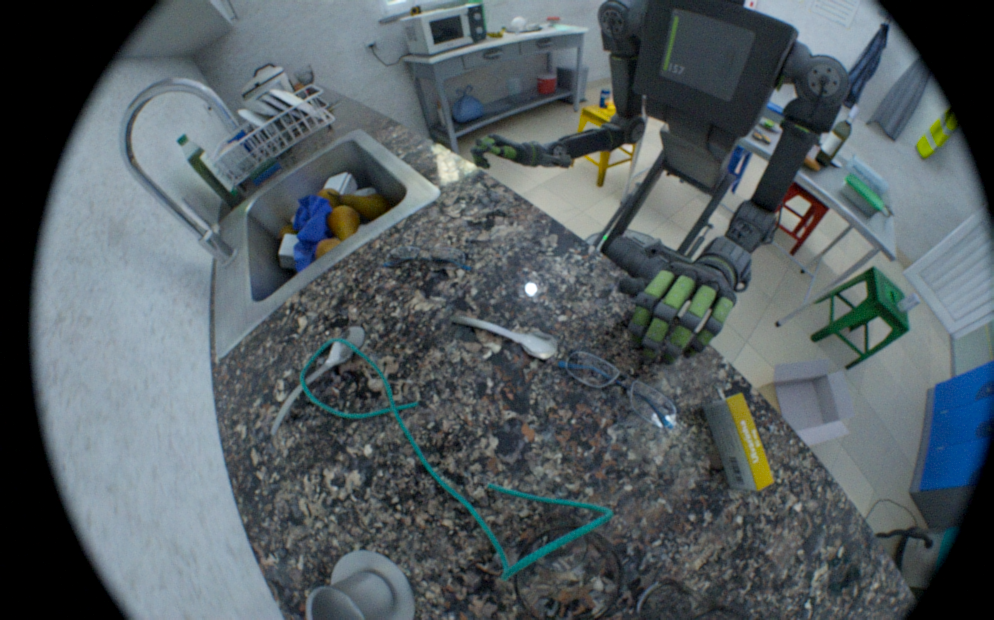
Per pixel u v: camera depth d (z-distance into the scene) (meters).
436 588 0.192
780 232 1.456
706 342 0.207
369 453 0.253
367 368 0.296
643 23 0.348
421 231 0.391
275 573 0.189
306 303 0.349
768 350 1.107
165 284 0.278
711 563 0.180
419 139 0.541
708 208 0.797
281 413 0.263
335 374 0.295
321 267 0.373
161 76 0.327
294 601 0.176
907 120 0.671
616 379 0.271
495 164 1.897
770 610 0.142
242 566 0.173
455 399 0.274
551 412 0.262
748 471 0.185
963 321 0.743
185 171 0.427
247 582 0.164
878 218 0.567
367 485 0.238
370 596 0.162
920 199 0.891
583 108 1.419
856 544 0.145
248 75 0.883
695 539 0.194
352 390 0.285
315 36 0.974
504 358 0.291
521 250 0.358
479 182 0.436
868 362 0.987
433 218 0.402
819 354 1.059
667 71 0.400
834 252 1.361
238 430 0.266
